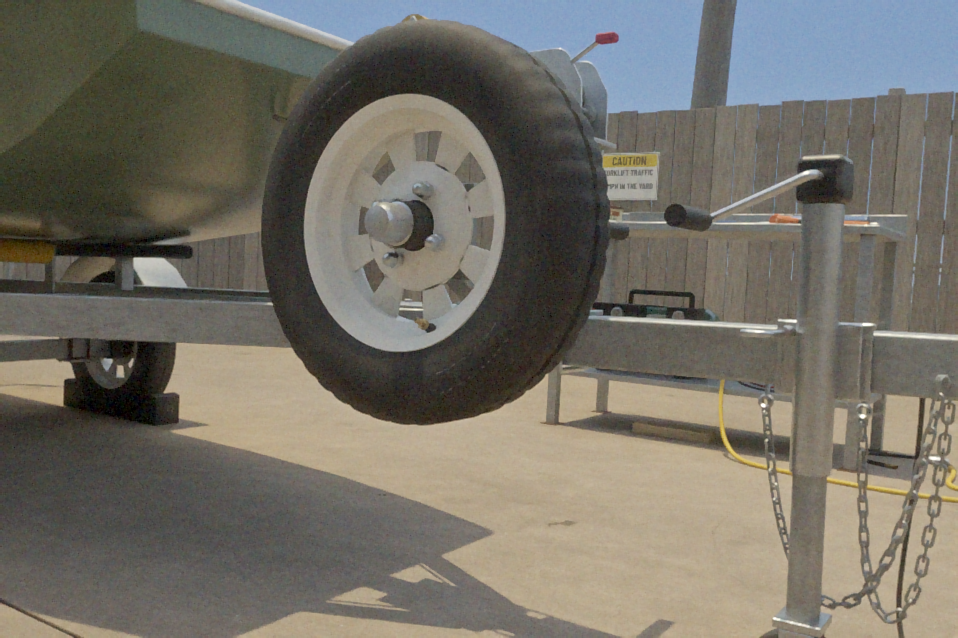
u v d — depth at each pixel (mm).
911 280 5452
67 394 3350
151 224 2172
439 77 1090
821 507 1117
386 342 1157
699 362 1261
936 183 5364
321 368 1207
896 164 5539
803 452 1113
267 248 1262
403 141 1189
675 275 6299
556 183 1002
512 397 1115
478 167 7214
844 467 2899
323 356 1202
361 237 1234
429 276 1160
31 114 1503
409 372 1125
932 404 1087
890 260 3215
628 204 6486
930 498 1187
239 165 1885
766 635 1157
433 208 1151
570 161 1006
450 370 1085
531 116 1017
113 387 3189
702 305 6193
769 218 3500
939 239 5361
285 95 1721
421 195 1136
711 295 6155
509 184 1040
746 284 6027
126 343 3195
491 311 1055
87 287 2999
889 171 5508
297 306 1230
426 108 1116
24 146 1559
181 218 2148
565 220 1001
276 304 1256
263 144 1849
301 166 1225
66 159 1654
